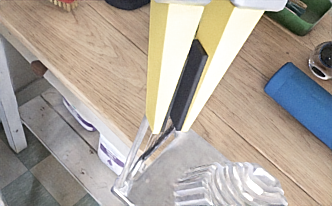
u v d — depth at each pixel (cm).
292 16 75.7
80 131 130.8
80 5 70.0
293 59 73.9
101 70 62.1
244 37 10.0
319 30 81.1
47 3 68.5
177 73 10.3
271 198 21.7
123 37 67.5
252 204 22.2
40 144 148.3
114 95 59.8
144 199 21.0
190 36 9.4
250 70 69.5
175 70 10.1
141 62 65.0
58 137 127.7
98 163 125.3
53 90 138.2
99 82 60.6
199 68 10.6
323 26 82.3
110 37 66.9
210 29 10.3
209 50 10.4
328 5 81.0
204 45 10.7
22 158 143.5
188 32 9.3
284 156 59.9
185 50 9.7
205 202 19.7
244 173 22.0
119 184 19.5
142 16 71.8
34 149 146.6
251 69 69.7
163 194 21.6
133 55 65.5
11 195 134.7
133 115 58.3
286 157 59.8
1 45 97.7
